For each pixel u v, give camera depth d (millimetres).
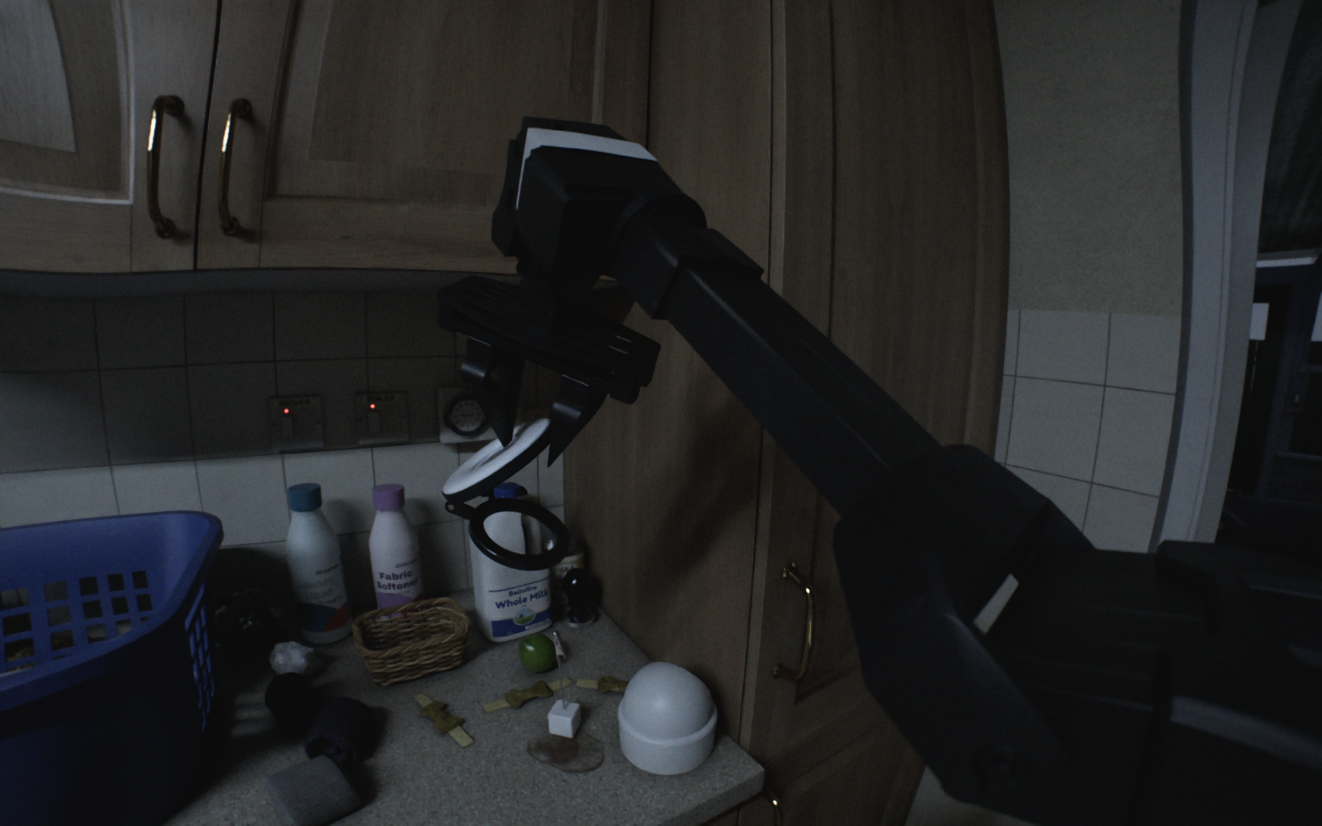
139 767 313
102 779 292
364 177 489
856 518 123
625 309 744
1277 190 1662
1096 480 660
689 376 615
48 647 443
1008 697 75
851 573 116
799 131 466
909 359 614
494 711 602
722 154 535
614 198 190
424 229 529
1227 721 51
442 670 664
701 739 518
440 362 853
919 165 584
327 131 455
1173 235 533
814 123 476
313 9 417
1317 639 78
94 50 323
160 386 603
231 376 668
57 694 260
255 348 685
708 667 613
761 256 497
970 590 90
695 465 615
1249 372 4489
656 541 705
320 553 678
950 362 674
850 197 522
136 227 360
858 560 115
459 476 358
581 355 298
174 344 609
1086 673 75
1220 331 603
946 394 678
